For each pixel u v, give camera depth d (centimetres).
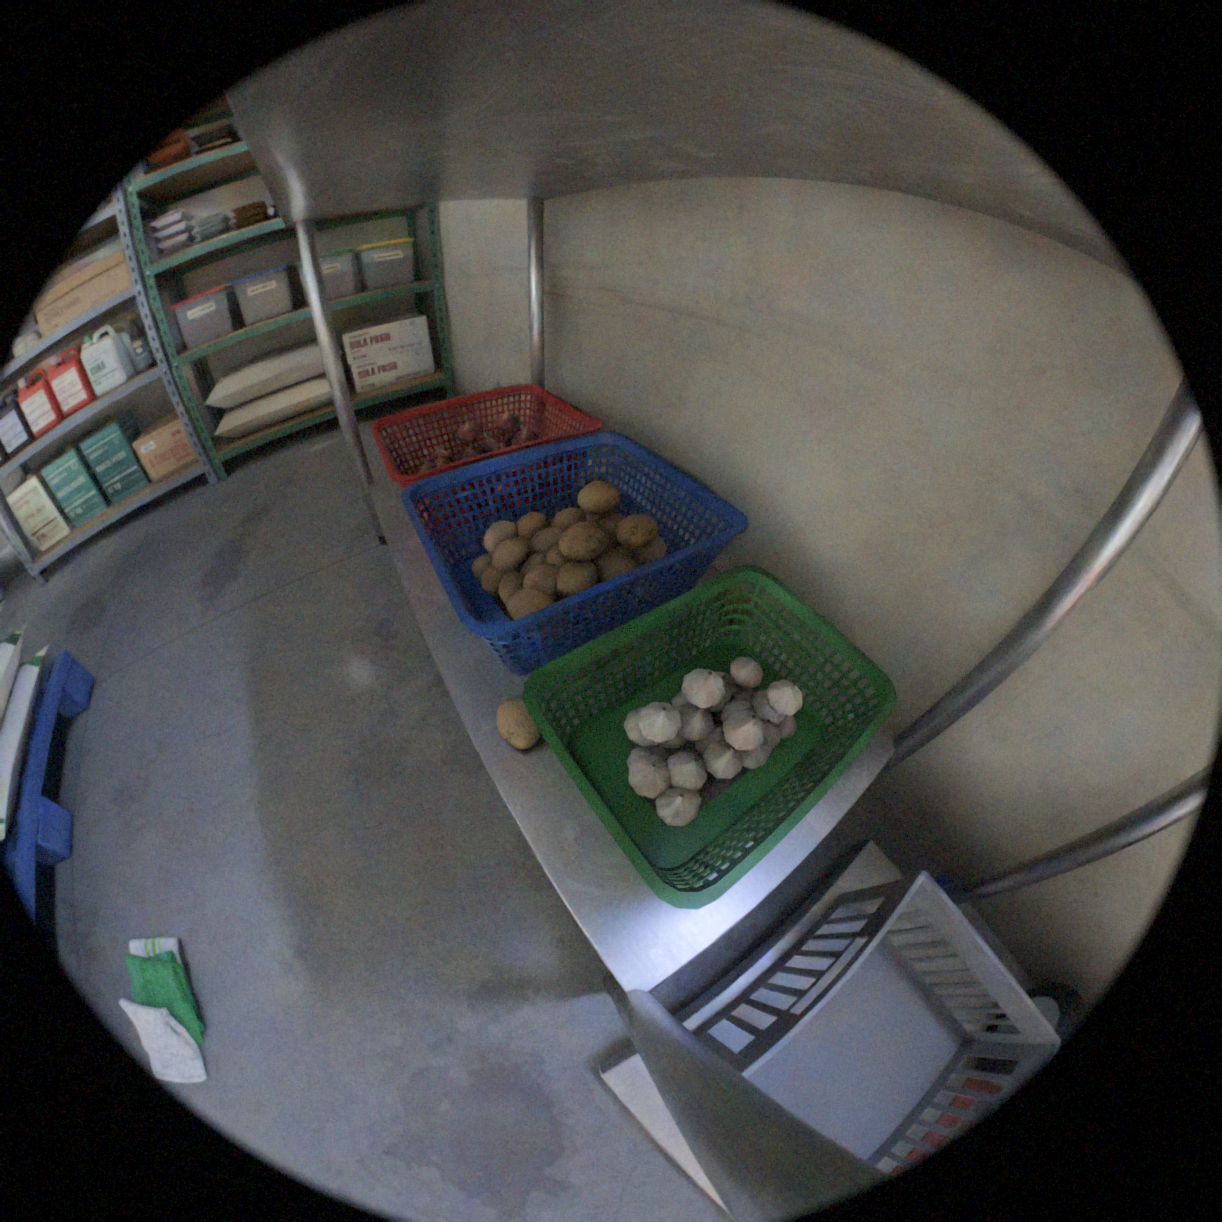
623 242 58.6
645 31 7.7
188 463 122.4
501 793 44.0
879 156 15.9
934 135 9.4
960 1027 25.0
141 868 39.9
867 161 17.7
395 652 79.2
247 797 54.9
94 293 52.5
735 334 51.8
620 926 34.6
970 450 31.8
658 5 5.5
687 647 59.3
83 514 96.3
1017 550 30.7
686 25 6.8
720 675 52.5
